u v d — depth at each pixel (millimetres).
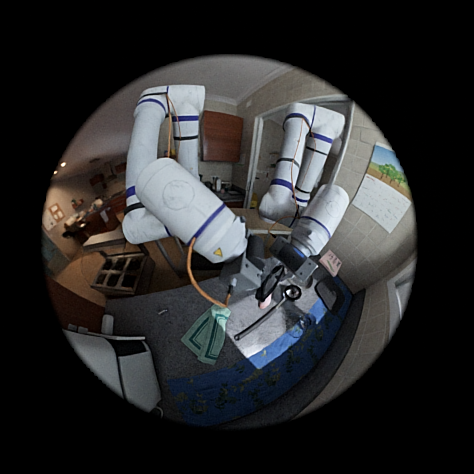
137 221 178
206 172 1437
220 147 976
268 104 386
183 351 199
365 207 221
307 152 298
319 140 202
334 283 383
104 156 1029
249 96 443
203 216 119
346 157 212
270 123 999
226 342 243
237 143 992
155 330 230
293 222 294
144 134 122
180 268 1207
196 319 296
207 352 207
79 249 1100
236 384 124
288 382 104
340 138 526
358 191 233
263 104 421
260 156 1492
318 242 166
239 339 247
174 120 193
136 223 178
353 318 174
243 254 156
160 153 915
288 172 258
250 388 110
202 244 132
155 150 176
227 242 136
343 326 193
